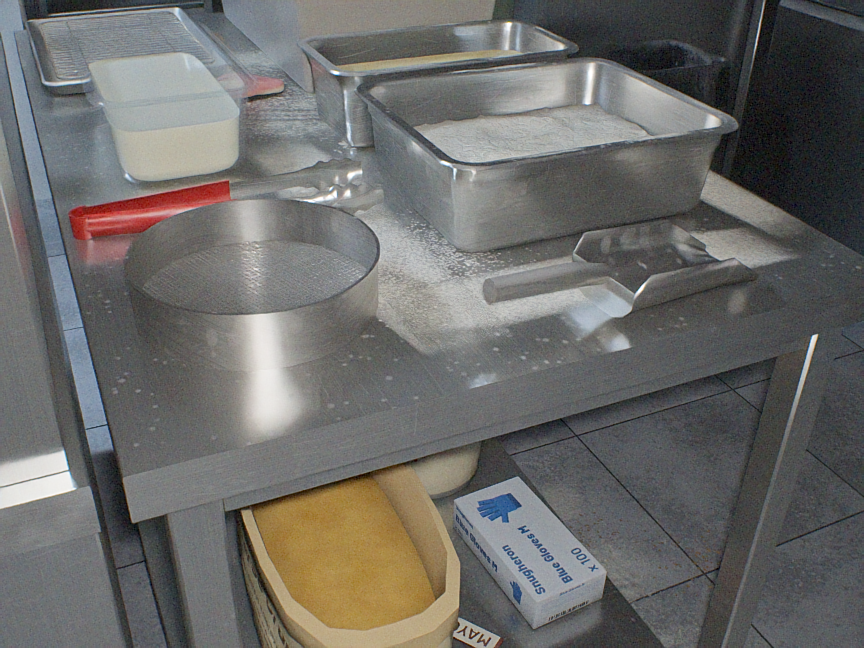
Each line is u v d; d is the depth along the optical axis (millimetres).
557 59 1108
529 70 1038
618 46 2523
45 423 559
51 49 1342
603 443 2038
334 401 653
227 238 837
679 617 1622
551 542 1390
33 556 582
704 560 1741
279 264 807
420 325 743
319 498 1112
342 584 997
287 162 1034
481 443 1684
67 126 1123
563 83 1064
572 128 1005
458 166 775
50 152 1048
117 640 648
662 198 904
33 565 585
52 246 2790
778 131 2656
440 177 830
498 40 1223
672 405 2165
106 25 1462
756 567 1038
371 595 984
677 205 918
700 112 927
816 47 2463
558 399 716
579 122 1020
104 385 663
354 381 674
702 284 766
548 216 853
